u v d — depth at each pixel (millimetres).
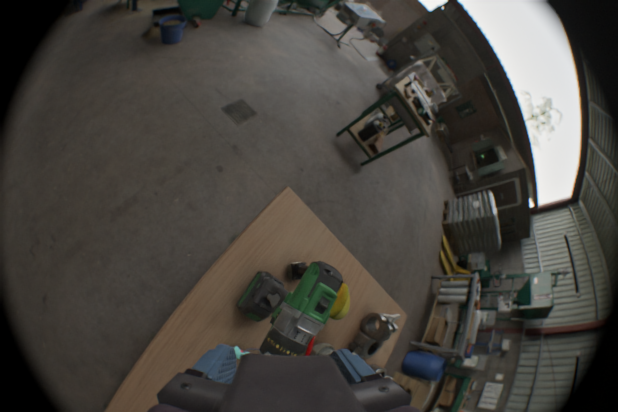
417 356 1804
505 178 3129
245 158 1318
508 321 2543
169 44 1006
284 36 1918
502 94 2989
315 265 246
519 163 2724
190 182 1069
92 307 523
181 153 1056
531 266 2902
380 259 1916
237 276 372
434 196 3301
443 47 2778
